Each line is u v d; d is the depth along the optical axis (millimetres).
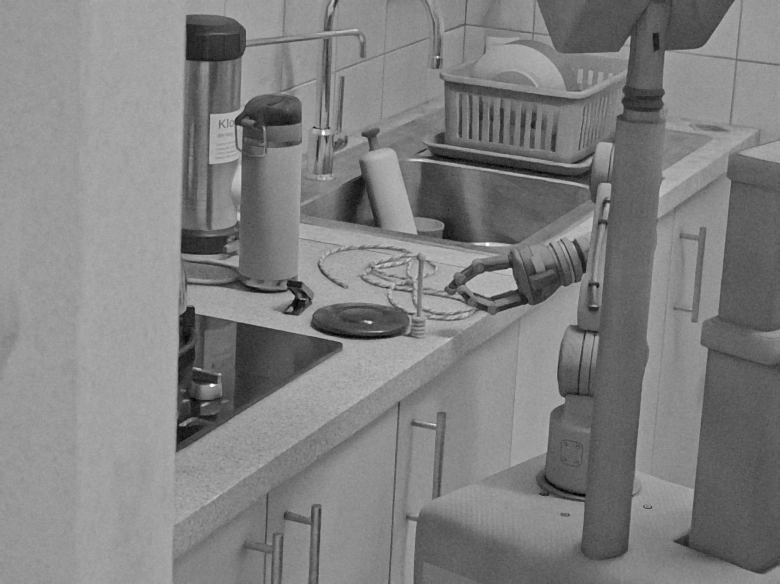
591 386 2548
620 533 2420
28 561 1461
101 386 1428
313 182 3531
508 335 3070
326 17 3475
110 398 1442
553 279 2781
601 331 2366
